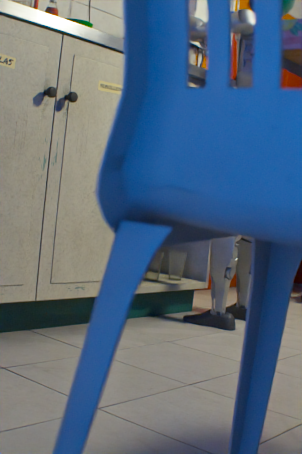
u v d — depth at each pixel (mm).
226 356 1969
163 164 662
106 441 1199
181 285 2524
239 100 595
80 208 2039
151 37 677
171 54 655
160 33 666
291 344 2230
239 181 603
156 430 1287
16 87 1795
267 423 1390
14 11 1746
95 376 673
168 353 1933
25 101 1826
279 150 574
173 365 1802
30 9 1787
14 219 1845
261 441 1278
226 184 613
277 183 579
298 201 571
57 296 2009
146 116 686
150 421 1335
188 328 2328
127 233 692
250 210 606
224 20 595
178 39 644
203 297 3080
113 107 2099
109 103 2083
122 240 693
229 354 1998
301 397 1608
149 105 686
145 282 2453
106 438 1214
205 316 2407
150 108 683
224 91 606
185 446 1216
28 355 1732
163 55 666
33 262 1920
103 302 689
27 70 1817
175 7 640
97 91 2036
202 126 627
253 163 592
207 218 650
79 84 1975
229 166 608
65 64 1925
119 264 688
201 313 2426
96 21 2559
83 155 2023
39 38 1838
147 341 2059
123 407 1405
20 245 1873
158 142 668
